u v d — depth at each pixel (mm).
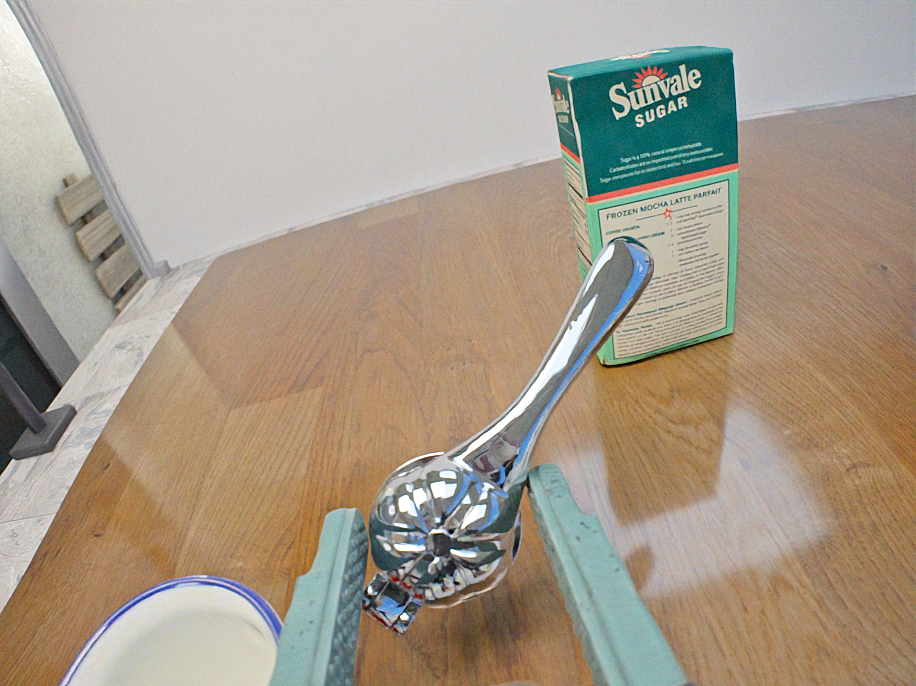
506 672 186
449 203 635
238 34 579
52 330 680
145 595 152
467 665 193
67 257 790
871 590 164
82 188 822
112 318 892
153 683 153
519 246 489
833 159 498
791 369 276
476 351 370
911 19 606
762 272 360
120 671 142
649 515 229
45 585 270
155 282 716
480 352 367
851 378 255
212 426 374
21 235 682
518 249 485
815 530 195
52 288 741
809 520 200
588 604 107
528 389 165
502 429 162
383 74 631
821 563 182
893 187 417
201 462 341
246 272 625
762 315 321
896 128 541
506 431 161
